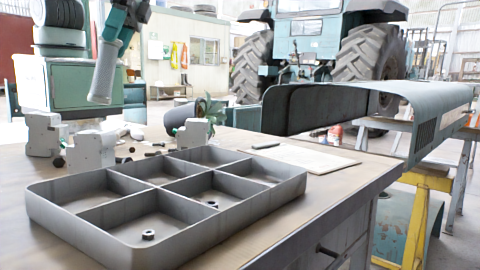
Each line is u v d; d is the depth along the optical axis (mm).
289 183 505
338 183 618
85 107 1115
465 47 13743
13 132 1098
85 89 1101
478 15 13422
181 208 428
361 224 761
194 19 10476
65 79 1048
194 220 416
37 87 1048
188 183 502
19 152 736
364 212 764
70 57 1076
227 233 397
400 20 5598
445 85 2112
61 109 1056
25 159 688
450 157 4465
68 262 348
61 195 479
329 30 5420
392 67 5681
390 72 5742
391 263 1500
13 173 603
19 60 1095
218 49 11556
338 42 5355
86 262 349
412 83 1909
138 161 571
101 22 7707
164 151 788
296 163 718
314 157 774
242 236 409
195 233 351
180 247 336
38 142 698
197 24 10627
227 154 668
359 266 833
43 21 1046
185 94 10672
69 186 485
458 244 2206
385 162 778
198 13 11255
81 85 1089
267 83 6308
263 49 6095
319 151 836
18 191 525
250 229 428
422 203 1343
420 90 1478
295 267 533
